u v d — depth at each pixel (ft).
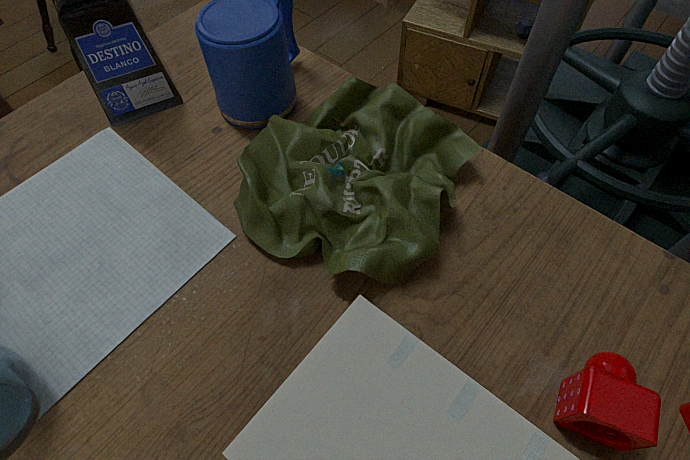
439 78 5.230
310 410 0.976
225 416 1.032
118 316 1.160
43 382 1.072
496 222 1.306
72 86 1.648
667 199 2.152
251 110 1.442
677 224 2.594
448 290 1.193
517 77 1.631
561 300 1.174
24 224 1.317
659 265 1.224
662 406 1.030
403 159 1.375
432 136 1.382
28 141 1.503
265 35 1.264
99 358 1.102
